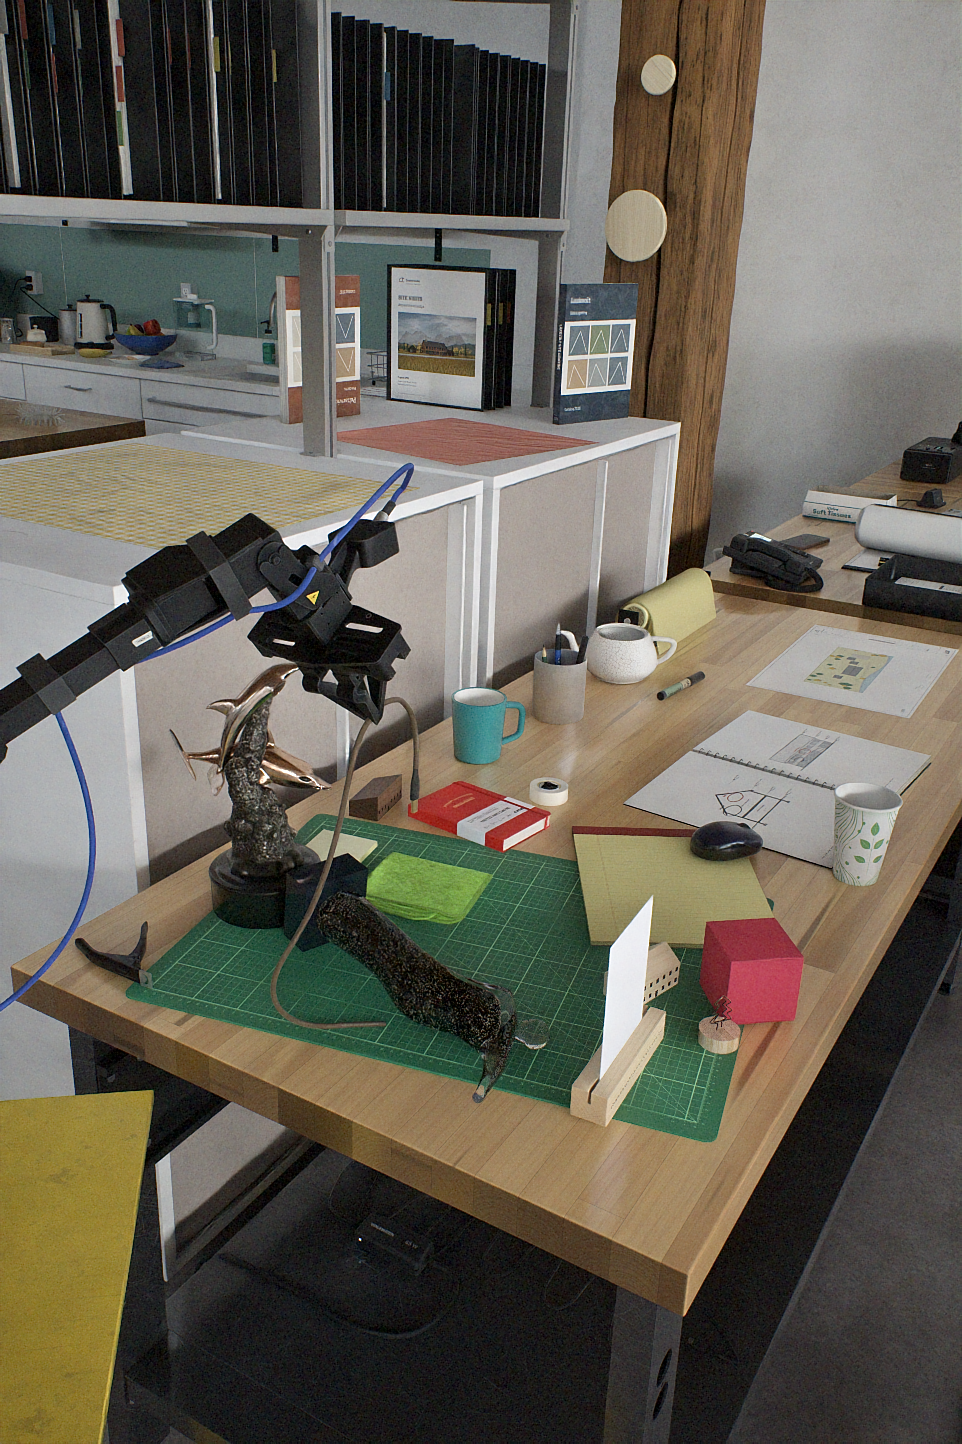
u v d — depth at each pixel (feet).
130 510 5.723
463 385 9.093
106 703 4.786
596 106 12.836
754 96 10.744
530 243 15.960
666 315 10.816
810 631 8.143
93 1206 3.506
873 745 6.246
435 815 5.301
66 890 5.292
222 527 5.479
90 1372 3.015
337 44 6.781
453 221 7.646
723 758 6.046
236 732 4.372
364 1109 3.643
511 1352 5.112
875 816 4.830
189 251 18.811
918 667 7.529
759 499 16.244
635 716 6.633
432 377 9.210
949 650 7.857
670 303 10.770
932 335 14.587
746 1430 5.510
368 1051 3.881
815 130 14.569
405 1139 3.531
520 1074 3.801
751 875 4.976
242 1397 4.886
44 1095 5.877
